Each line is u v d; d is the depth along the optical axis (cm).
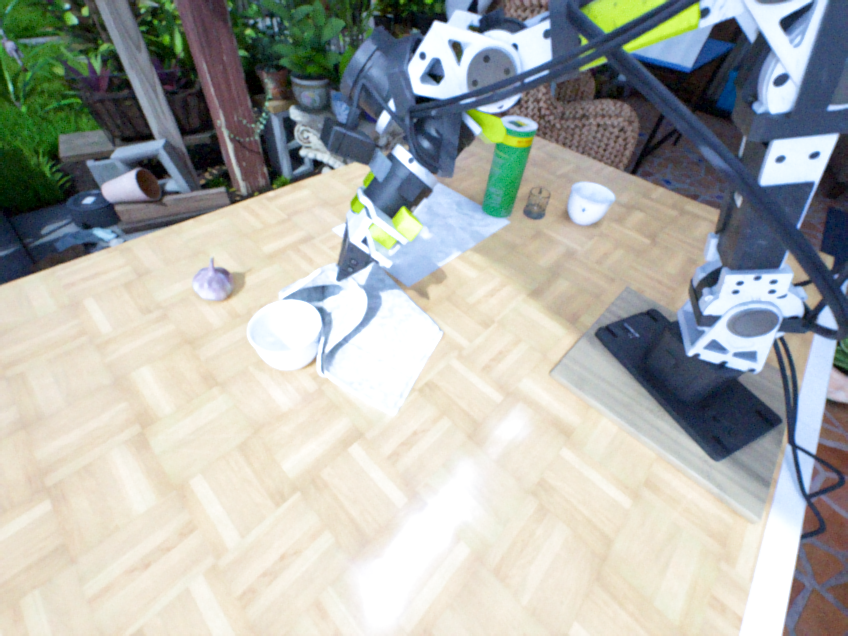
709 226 82.1
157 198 181.6
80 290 54.7
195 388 45.6
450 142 35.7
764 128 27.9
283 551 34.9
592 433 45.8
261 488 38.5
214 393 45.3
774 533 39.9
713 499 41.5
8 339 48.1
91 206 181.0
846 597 103.4
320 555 35.0
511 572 35.3
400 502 38.7
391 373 48.7
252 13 303.6
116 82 197.0
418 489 39.7
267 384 46.7
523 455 43.2
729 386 49.5
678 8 19.2
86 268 57.9
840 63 23.7
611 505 40.2
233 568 33.8
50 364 46.2
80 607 31.1
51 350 47.5
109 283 56.2
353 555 35.2
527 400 48.2
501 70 29.7
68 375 45.4
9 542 33.7
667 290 65.8
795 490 43.3
